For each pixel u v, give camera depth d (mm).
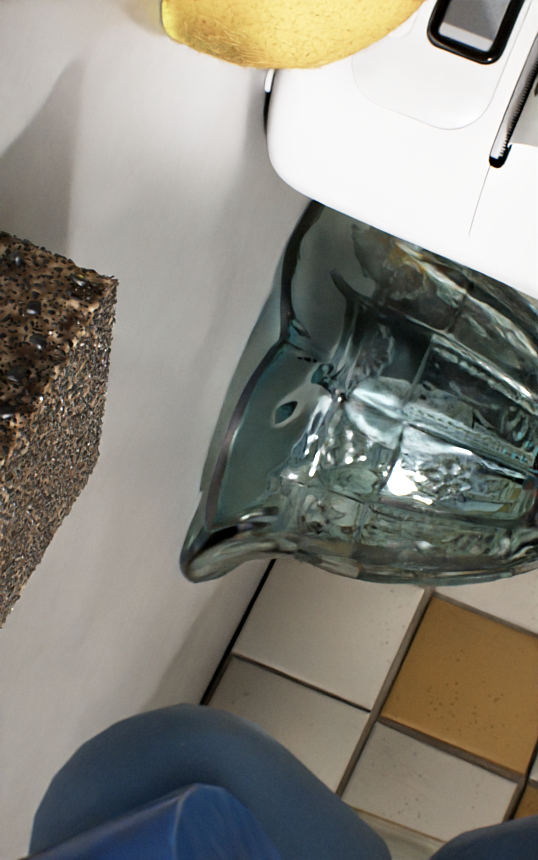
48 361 259
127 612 488
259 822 134
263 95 411
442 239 412
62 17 278
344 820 143
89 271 268
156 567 501
